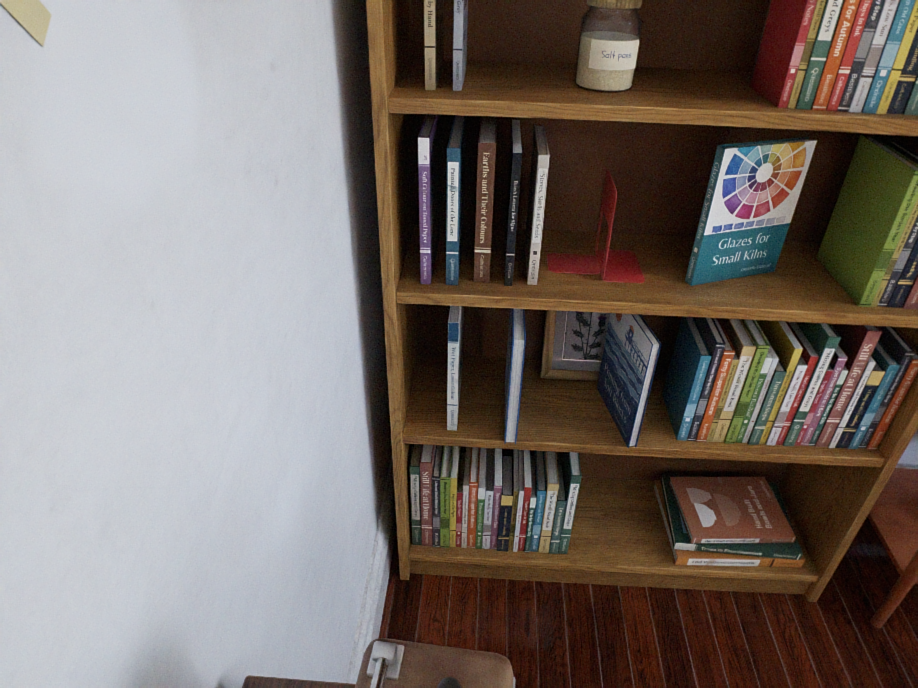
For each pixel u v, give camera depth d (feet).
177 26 1.432
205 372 1.683
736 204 3.420
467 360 4.835
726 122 2.902
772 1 3.030
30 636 1.036
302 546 2.717
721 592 4.947
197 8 1.523
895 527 4.727
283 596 2.470
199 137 1.577
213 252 1.697
